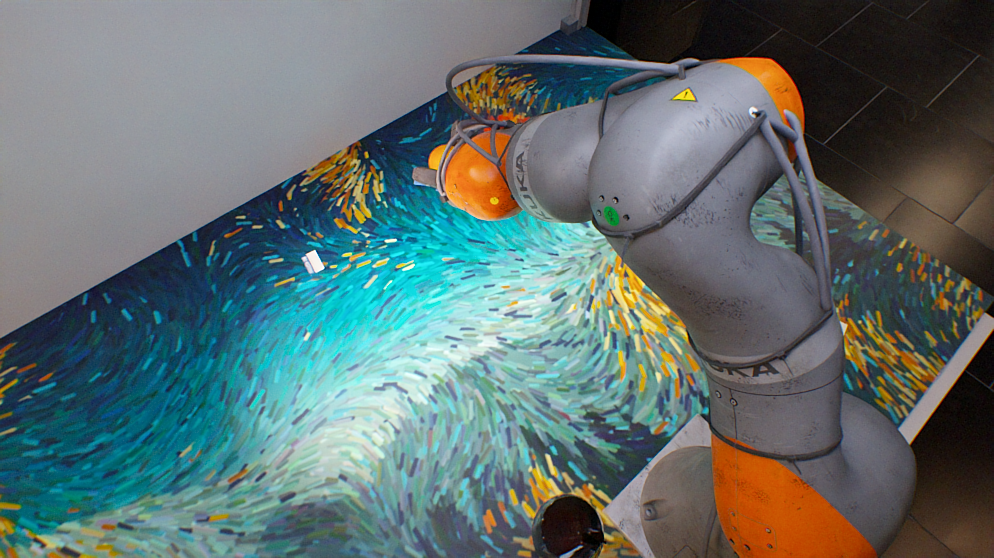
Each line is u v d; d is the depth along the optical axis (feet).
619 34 7.078
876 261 4.080
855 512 1.748
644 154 1.374
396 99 4.603
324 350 3.618
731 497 1.884
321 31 3.710
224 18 3.227
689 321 1.680
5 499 3.103
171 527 3.045
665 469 3.050
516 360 3.608
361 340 3.661
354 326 3.714
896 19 9.770
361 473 3.216
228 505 3.110
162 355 3.577
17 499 3.105
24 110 2.856
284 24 3.501
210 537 3.023
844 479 1.742
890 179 7.763
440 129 4.710
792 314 1.567
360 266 3.966
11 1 2.535
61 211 3.334
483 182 2.469
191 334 3.659
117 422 3.343
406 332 3.698
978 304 3.903
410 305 3.807
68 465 3.206
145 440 3.290
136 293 3.813
